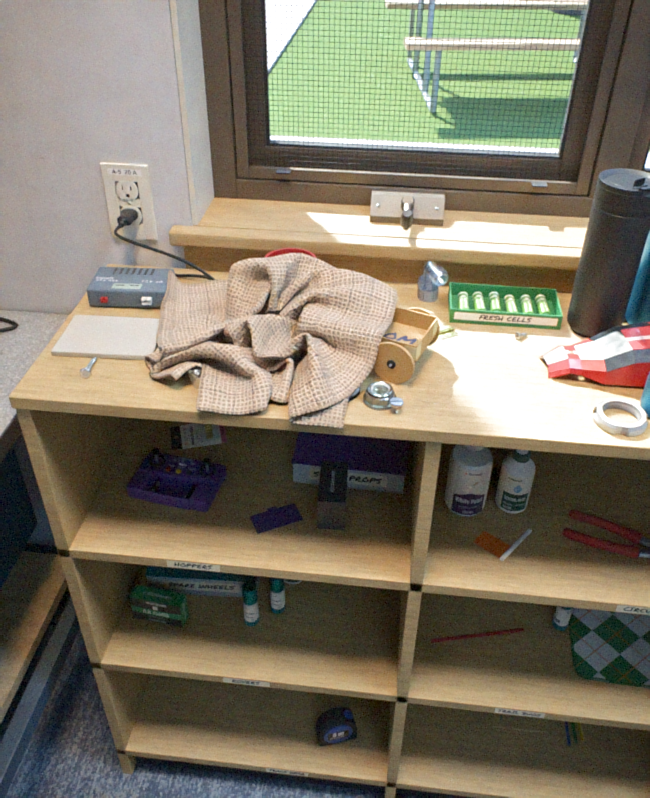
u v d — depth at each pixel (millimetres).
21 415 913
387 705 1446
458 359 962
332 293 943
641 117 1086
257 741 1388
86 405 886
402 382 912
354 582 1025
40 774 1426
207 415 873
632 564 1040
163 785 1411
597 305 970
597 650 1236
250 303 995
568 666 1215
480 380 926
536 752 1376
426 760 1362
